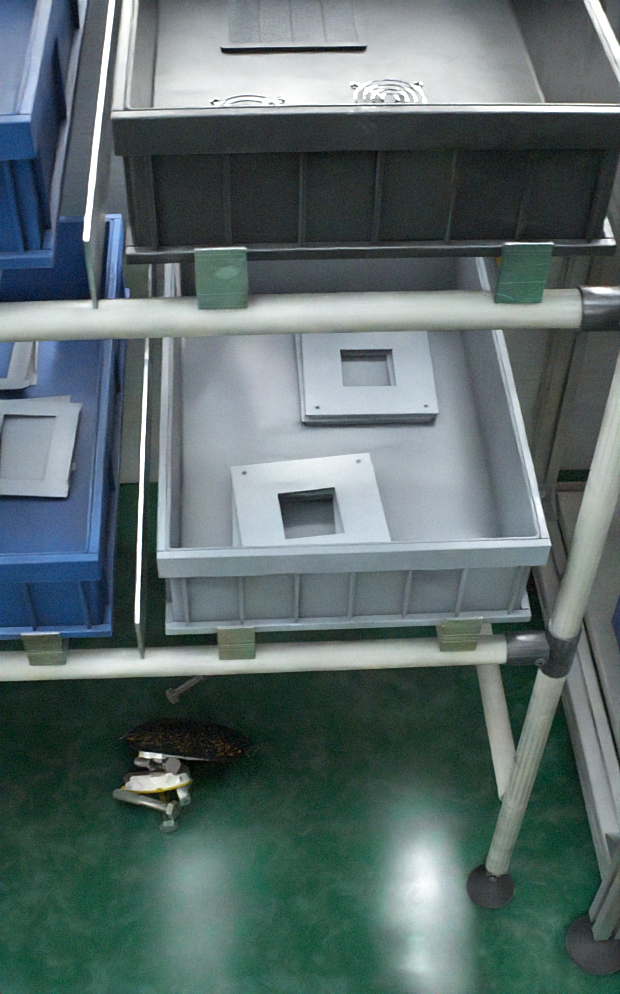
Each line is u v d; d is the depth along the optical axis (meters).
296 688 1.741
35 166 0.781
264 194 0.785
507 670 1.765
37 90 0.752
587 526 1.026
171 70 0.968
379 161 0.762
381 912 1.512
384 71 0.971
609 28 0.804
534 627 1.818
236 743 1.582
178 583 1.060
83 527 1.184
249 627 1.095
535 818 1.603
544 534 1.040
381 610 1.108
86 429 1.264
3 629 1.096
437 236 0.818
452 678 1.755
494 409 1.197
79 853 1.562
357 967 1.463
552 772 1.650
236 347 1.342
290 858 1.562
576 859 1.562
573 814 1.607
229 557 1.022
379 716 1.710
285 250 0.811
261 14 1.021
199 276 0.818
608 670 1.521
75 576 1.032
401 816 1.604
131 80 0.753
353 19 1.017
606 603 1.593
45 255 0.805
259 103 0.939
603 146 0.757
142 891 1.528
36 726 1.692
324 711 1.715
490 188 0.789
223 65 0.973
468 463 1.242
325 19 1.017
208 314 0.845
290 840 1.579
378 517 1.165
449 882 1.540
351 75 0.966
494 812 1.609
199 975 1.454
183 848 1.570
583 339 1.530
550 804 1.617
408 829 1.591
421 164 0.772
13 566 1.017
